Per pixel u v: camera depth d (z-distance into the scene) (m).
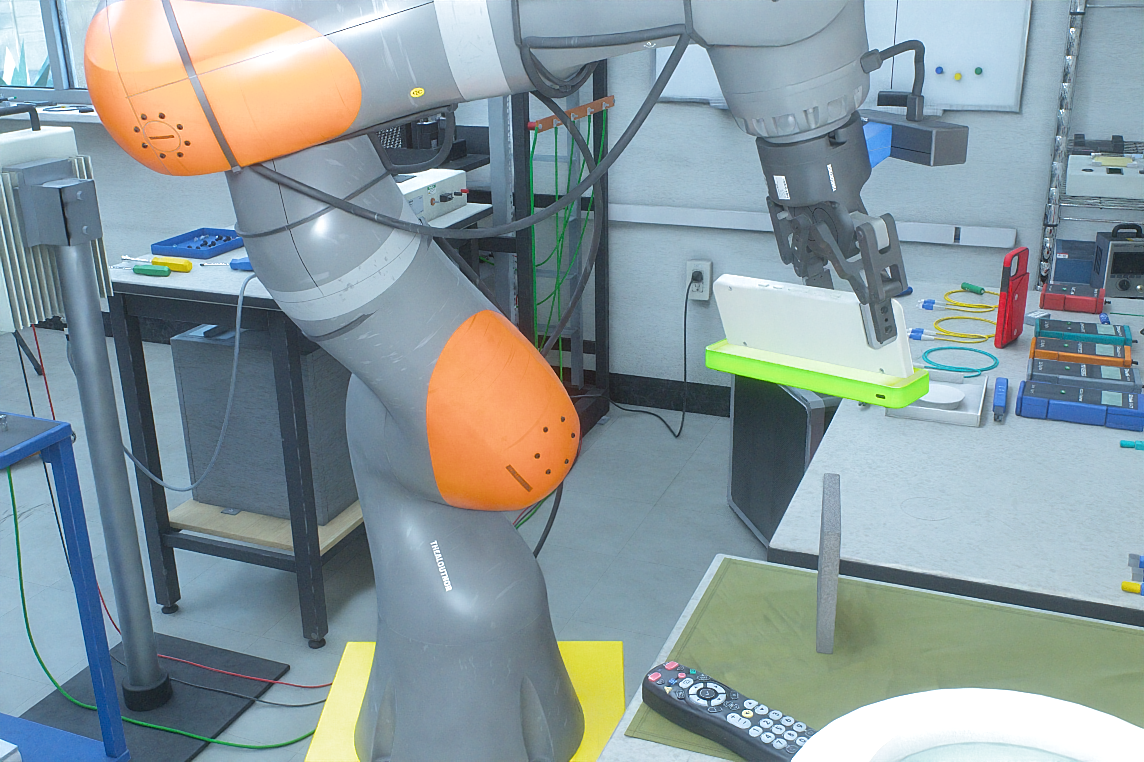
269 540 2.508
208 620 2.620
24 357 4.385
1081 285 2.814
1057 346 1.869
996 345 1.955
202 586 2.762
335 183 0.883
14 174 1.938
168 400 3.930
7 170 1.943
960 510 1.404
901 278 0.813
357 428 1.079
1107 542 1.322
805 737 0.959
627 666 2.422
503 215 3.051
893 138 0.836
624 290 3.697
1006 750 0.478
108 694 1.896
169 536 2.574
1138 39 2.931
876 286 0.808
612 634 2.536
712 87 3.368
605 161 0.771
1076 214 3.119
